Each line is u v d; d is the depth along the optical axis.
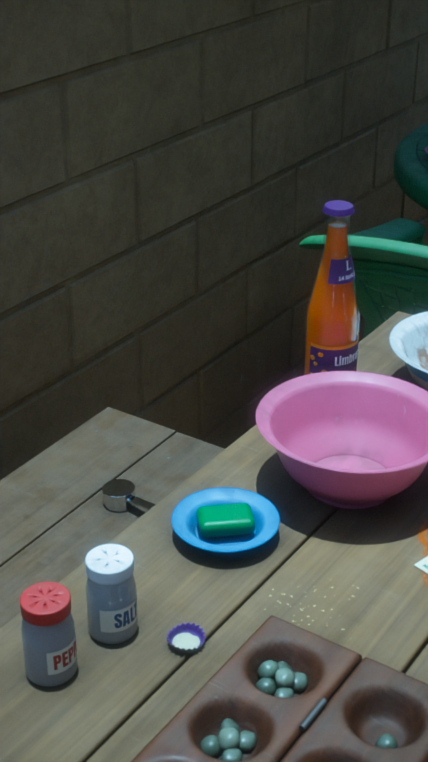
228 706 0.812
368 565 0.999
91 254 1.810
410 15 2.543
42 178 1.661
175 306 2.070
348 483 1.021
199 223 2.055
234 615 0.940
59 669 0.859
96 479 1.652
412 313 1.609
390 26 2.474
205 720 0.805
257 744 0.797
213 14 1.907
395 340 1.260
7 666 0.887
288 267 2.390
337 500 1.054
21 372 1.745
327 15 2.230
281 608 0.948
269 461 1.148
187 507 1.049
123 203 1.843
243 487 1.106
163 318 2.048
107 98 1.735
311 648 0.857
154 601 0.956
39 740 0.820
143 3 1.744
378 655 0.898
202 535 1.016
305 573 0.989
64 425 1.878
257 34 2.038
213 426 2.319
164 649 0.904
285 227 2.329
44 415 1.825
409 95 2.658
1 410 1.733
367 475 1.010
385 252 1.548
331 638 0.915
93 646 0.907
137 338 1.996
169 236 1.982
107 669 0.884
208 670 0.883
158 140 1.877
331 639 0.914
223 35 1.950
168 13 1.802
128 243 1.887
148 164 1.872
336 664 0.841
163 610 0.946
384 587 0.972
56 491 1.625
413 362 1.285
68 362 1.838
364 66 2.423
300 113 2.250
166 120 1.880
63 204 1.717
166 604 0.953
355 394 1.151
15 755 0.808
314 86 2.268
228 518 1.019
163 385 2.103
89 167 1.747
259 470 1.133
